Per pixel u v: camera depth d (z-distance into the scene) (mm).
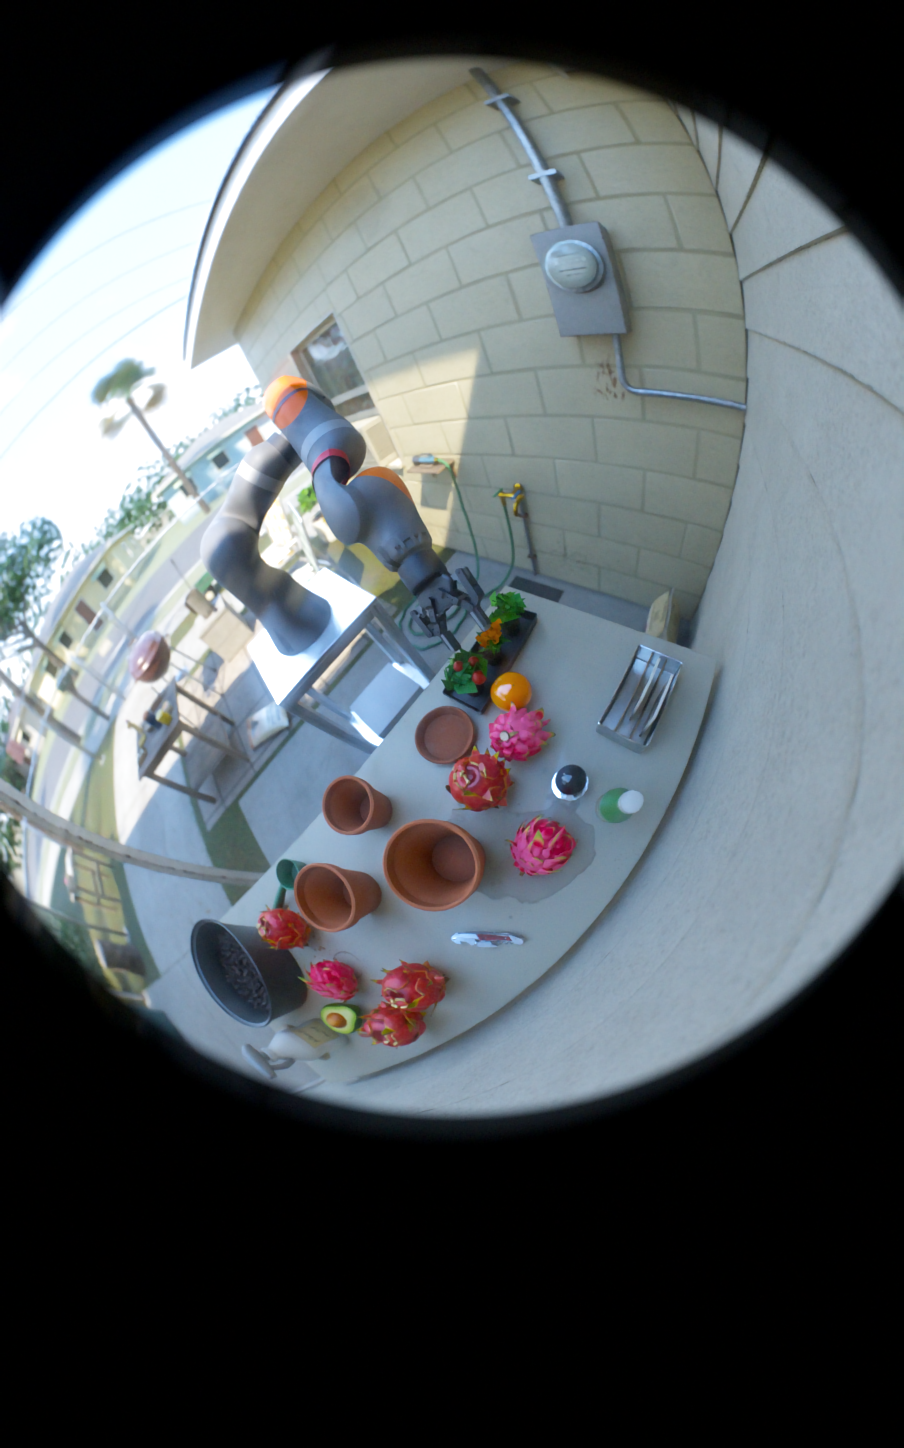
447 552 2322
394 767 557
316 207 557
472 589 470
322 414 529
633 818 352
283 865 402
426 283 830
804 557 205
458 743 550
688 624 1284
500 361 990
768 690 230
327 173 342
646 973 74
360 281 925
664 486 952
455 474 1673
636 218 290
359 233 683
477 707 596
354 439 537
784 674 196
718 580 816
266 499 651
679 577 1178
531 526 1617
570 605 1638
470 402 1238
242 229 477
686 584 1172
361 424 1784
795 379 179
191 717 1984
